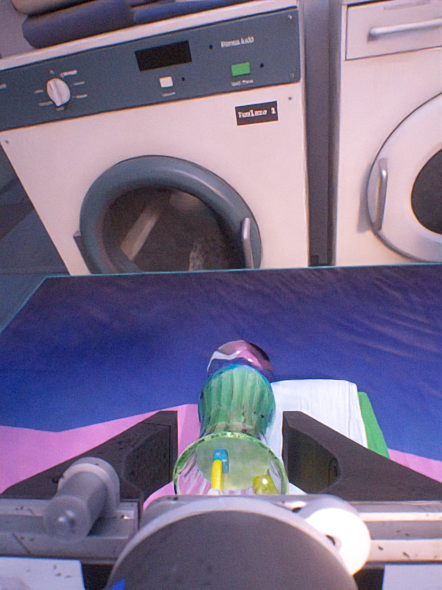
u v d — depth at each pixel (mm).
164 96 743
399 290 667
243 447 180
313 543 70
